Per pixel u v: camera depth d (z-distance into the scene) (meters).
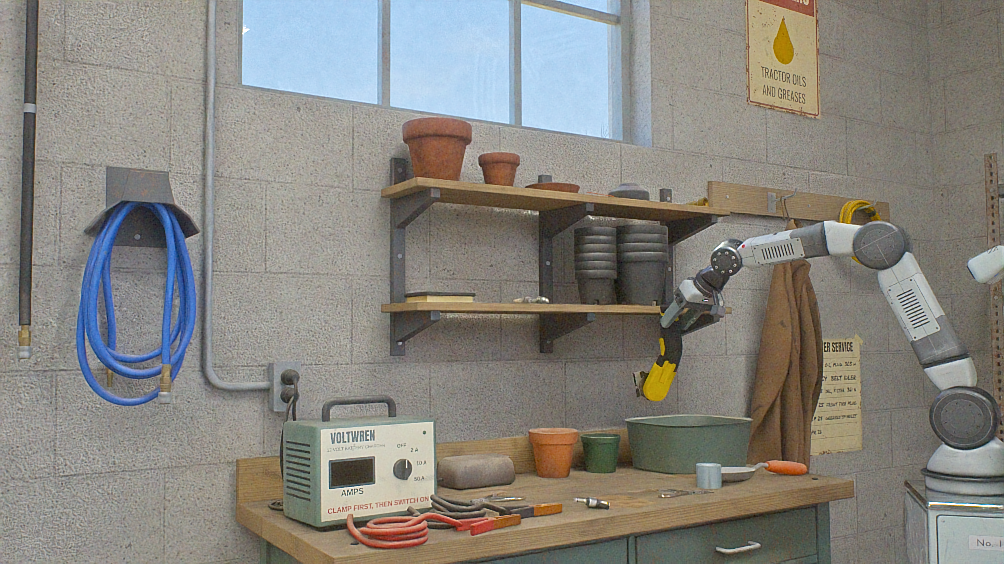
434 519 1.517
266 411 1.906
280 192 1.948
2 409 1.640
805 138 2.917
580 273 2.218
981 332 3.125
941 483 1.663
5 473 1.638
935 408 1.681
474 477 1.977
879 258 1.758
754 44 2.803
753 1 2.811
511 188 2.025
